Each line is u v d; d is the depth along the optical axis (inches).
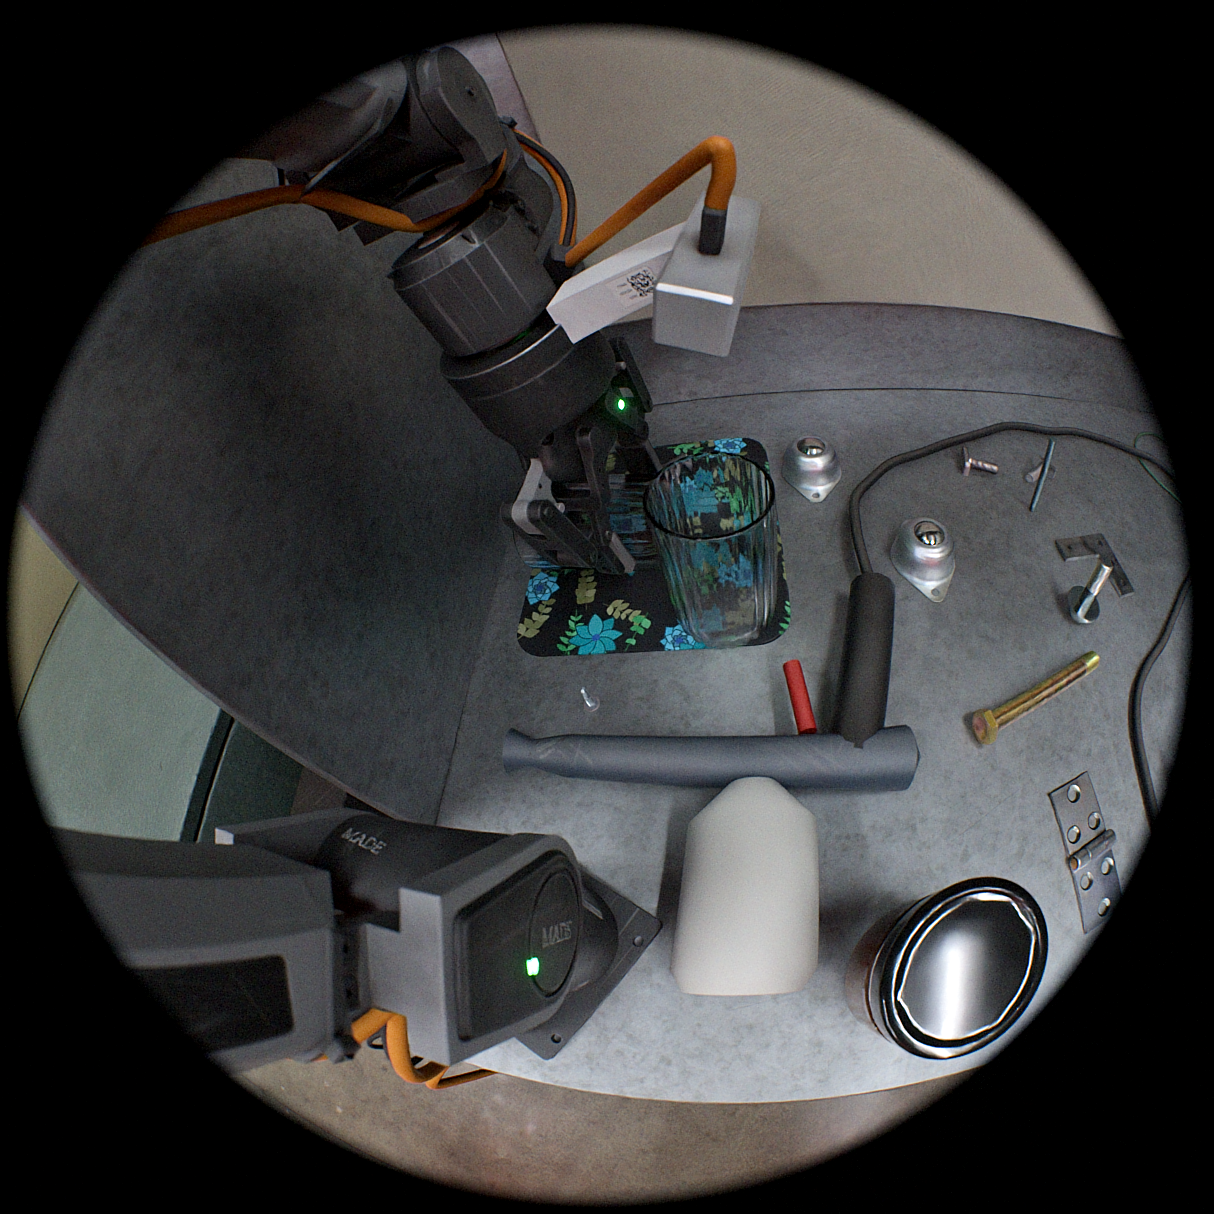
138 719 11.29
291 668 8.04
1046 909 6.44
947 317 13.83
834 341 16.02
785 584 13.11
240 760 10.69
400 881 4.95
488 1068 7.80
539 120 10.20
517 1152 25.83
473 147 5.03
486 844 5.40
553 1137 26.68
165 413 5.30
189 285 5.12
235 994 2.01
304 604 8.46
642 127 10.25
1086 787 7.40
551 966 5.03
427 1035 3.13
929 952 4.97
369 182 5.24
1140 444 11.86
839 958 7.73
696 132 10.17
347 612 9.60
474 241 6.41
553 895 5.36
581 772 9.82
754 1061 6.88
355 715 9.56
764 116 9.25
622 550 12.56
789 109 8.83
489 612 15.37
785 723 11.06
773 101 8.71
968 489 13.27
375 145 4.25
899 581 12.24
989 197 8.87
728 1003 7.82
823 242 12.49
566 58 8.23
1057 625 9.92
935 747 9.58
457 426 13.94
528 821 11.28
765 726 11.16
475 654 14.42
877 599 10.78
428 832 5.73
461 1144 26.65
